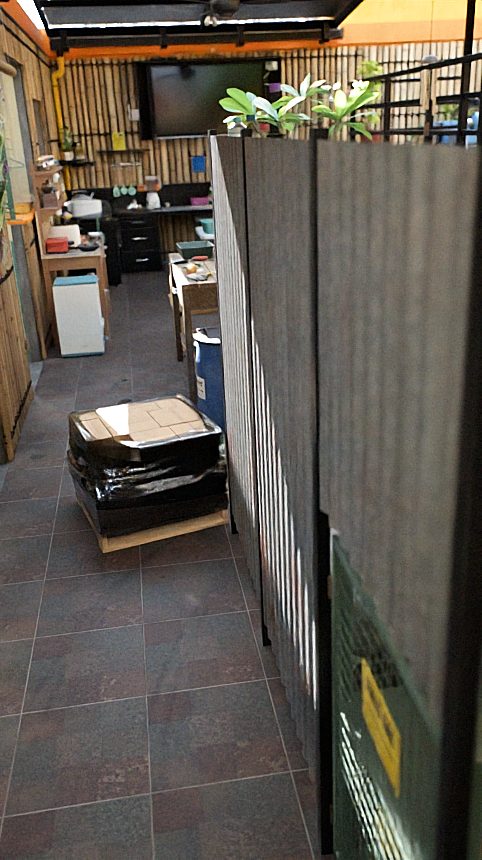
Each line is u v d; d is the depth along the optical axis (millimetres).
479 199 736
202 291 4756
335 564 1604
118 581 3191
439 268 865
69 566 3320
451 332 835
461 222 786
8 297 4778
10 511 3835
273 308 1942
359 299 1181
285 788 2166
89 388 5633
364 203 1123
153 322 7492
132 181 10320
